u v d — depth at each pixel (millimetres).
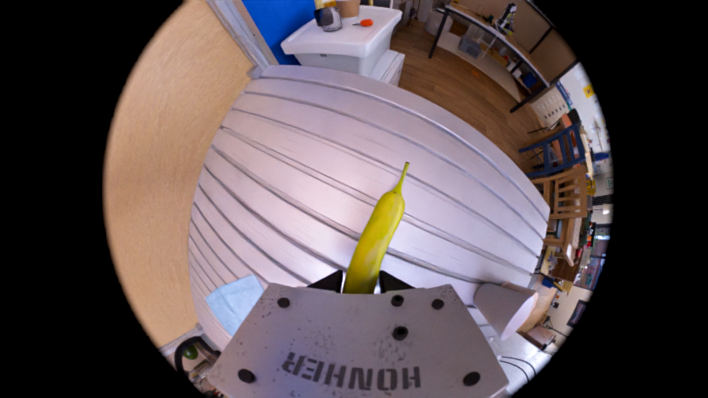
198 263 192
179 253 161
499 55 871
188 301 152
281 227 190
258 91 225
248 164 204
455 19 1374
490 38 849
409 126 197
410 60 1198
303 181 196
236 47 134
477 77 1154
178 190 157
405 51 1223
